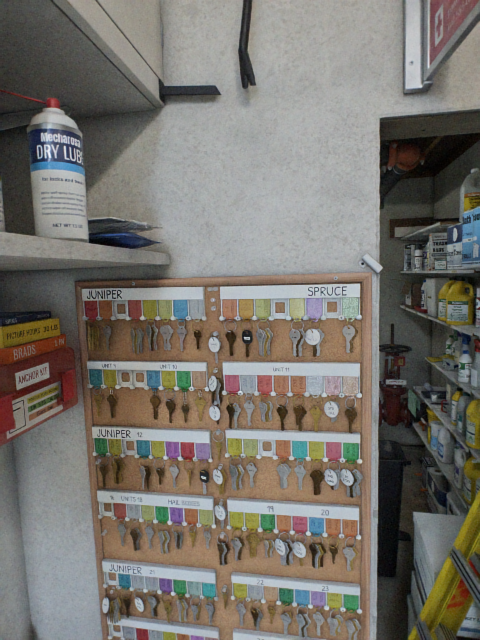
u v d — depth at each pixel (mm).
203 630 891
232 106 778
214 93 757
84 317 862
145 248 841
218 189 800
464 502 2354
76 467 929
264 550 856
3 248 386
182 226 821
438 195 3795
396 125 766
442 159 3610
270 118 767
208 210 808
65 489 941
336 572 832
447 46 594
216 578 882
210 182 801
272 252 794
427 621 1469
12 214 889
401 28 710
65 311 891
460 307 2520
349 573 827
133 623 922
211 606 885
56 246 466
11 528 944
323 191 764
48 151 495
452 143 3129
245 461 842
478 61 693
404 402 3780
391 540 2385
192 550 887
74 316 888
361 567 818
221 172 795
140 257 692
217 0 761
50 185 499
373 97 730
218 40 769
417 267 3549
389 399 3748
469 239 2025
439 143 3145
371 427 781
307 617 844
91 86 697
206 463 858
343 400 791
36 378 726
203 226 813
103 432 882
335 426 799
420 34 702
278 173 776
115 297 842
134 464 890
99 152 837
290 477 828
